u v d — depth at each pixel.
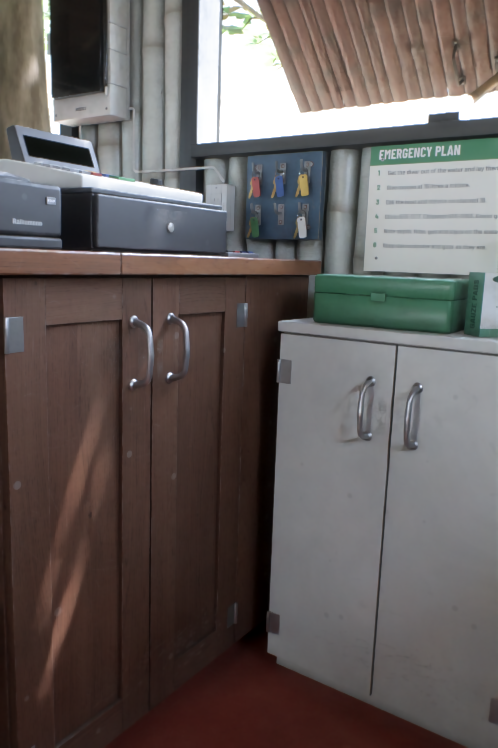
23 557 0.968
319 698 1.422
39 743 1.042
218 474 1.373
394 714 1.377
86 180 1.098
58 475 1.014
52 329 0.969
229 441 1.381
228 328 1.325
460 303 1.233
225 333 1.319
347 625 1.359
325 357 1.308
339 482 1.326
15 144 1.273
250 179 1.673
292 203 1.612
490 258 1.362
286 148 1.591
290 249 1.673
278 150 1.605
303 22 1.902
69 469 1.031
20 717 1.003
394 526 1.269
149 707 1.271
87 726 1.130
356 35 1.863
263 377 1.460
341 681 1.385
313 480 1.361
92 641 1.124
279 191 1.607
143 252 1.177
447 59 1.810
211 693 1.426
